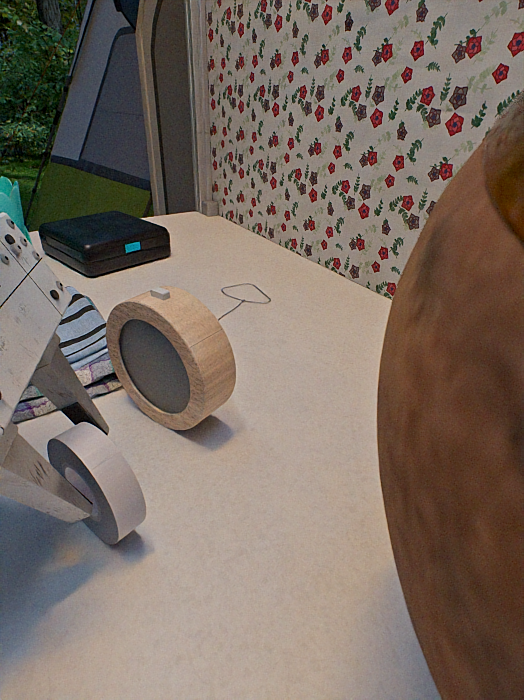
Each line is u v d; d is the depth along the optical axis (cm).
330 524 28.2
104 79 245.7
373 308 56.0
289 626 22.8
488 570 6.8
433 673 10.5
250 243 78.6
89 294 58.5
